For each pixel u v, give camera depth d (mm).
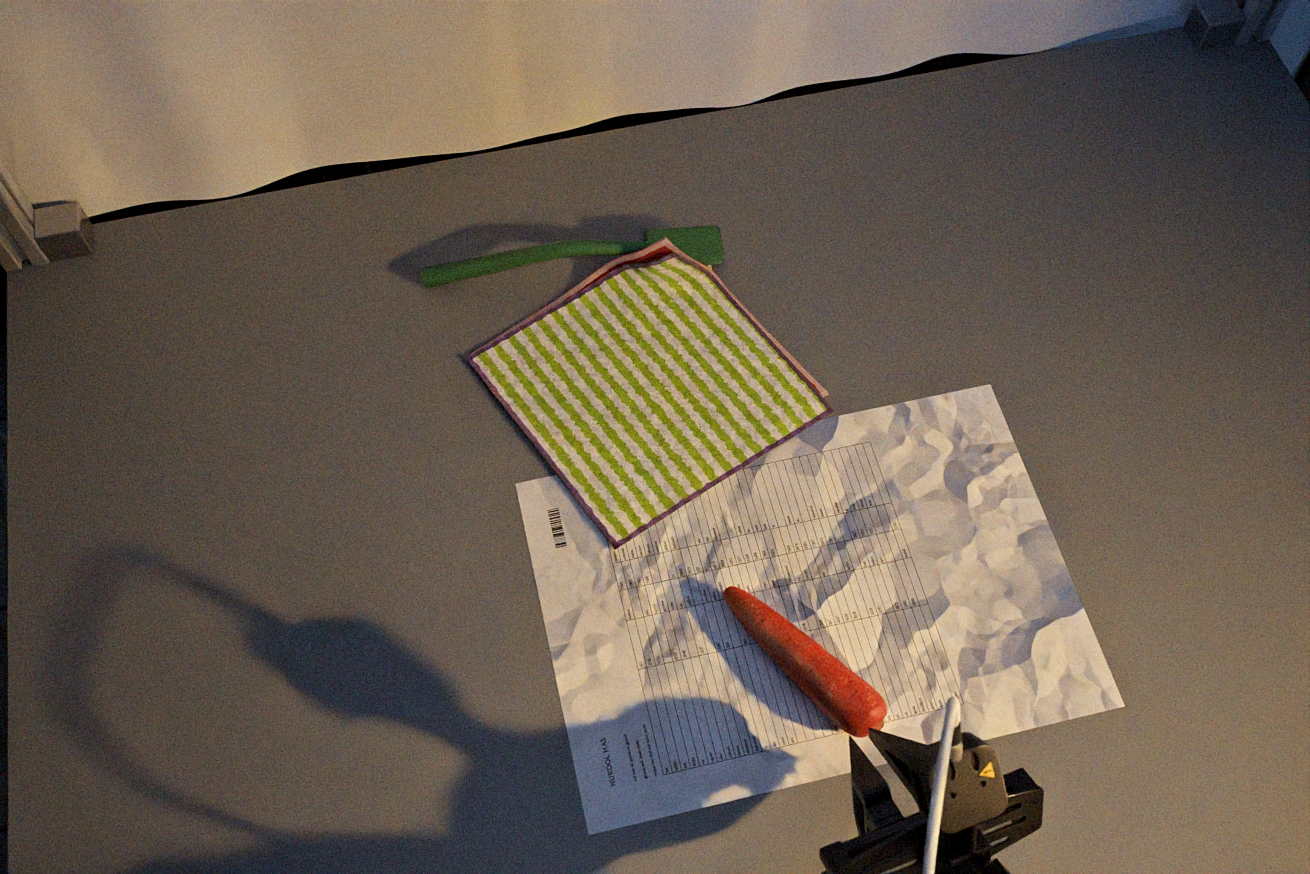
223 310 1172
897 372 1142
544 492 1086
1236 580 1050
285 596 1041
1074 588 1046
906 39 1273
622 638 1025
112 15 1030
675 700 1001
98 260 1198
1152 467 1098
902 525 1072
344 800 965
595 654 1019
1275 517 1076
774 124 1277
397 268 1194
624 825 956
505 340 1152
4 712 1782
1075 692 1005
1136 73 1309
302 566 1054
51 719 993
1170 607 1038
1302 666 1015
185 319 1167
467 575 1050
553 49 1175
